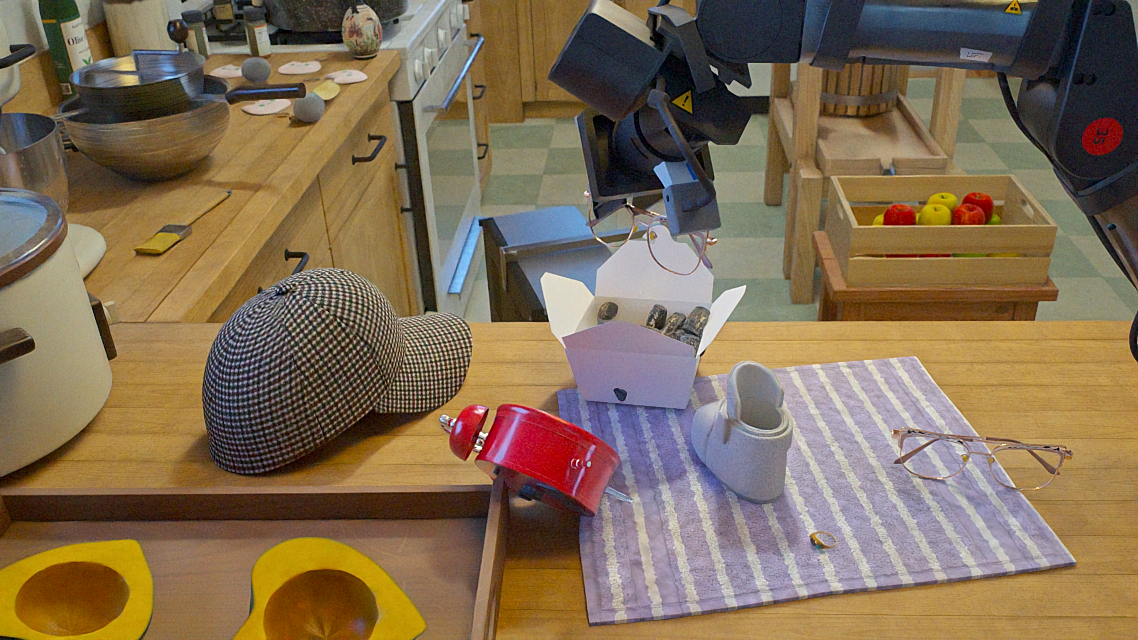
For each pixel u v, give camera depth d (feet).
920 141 9.665
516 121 14.940
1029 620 2.362
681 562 2.564
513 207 12.196
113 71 5.046
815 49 2.168
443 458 3.005
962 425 3.023
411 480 2.919
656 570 2.542
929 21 2.124
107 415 3.271
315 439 2.932
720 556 2.577
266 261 4.989
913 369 3.302
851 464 2.882
